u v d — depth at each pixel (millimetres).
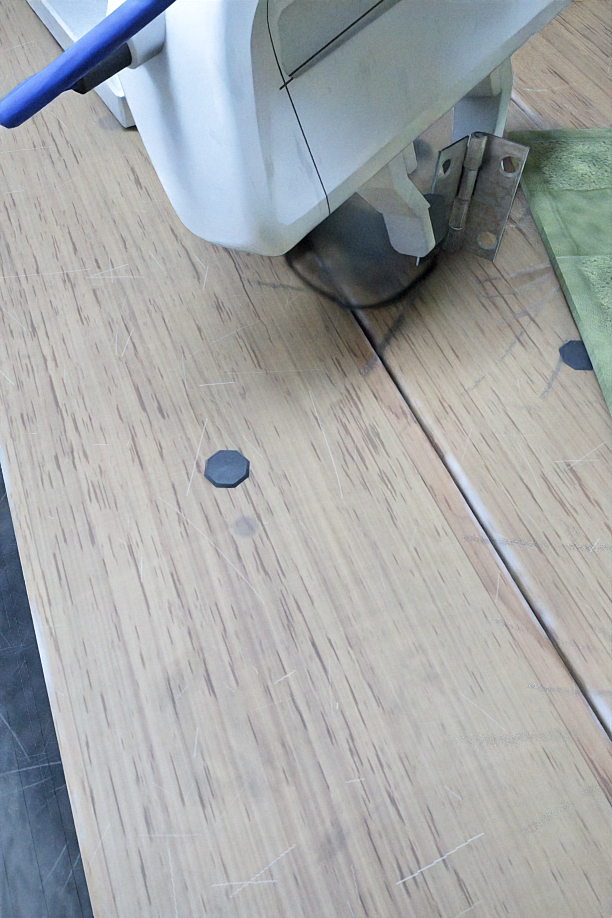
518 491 234
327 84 191
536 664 202
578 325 273
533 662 202
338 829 177
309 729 190
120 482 231
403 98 213
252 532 223
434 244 263
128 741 187
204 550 219
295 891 170
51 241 294
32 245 293
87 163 324
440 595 213
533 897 171
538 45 395
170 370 258
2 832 960
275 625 206
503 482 236
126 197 312
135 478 232
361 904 169
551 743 190
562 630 208
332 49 190
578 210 307
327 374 259
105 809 178
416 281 287
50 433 241
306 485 233
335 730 190
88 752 186
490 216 279
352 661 201
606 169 324
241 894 169
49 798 983
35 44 380
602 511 230
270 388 255
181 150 188
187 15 161
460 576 216
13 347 262
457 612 210
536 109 360
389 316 276
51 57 374
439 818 179
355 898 169
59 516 224
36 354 260
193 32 161
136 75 183
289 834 176
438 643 205
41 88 147
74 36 349
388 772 185
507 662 202
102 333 267
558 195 313
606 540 225
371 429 246
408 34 206
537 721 193
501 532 225
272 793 181
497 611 210
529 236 305
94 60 143
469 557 220
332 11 188
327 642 204
